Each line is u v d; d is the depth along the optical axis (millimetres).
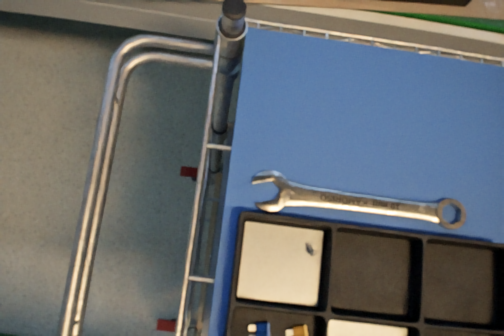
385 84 523
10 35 1439
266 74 513
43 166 1364
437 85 529
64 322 493
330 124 508
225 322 455
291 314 458
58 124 1394
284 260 468
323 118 508
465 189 505
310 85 515
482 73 537
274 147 497
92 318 1289
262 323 454
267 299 459
